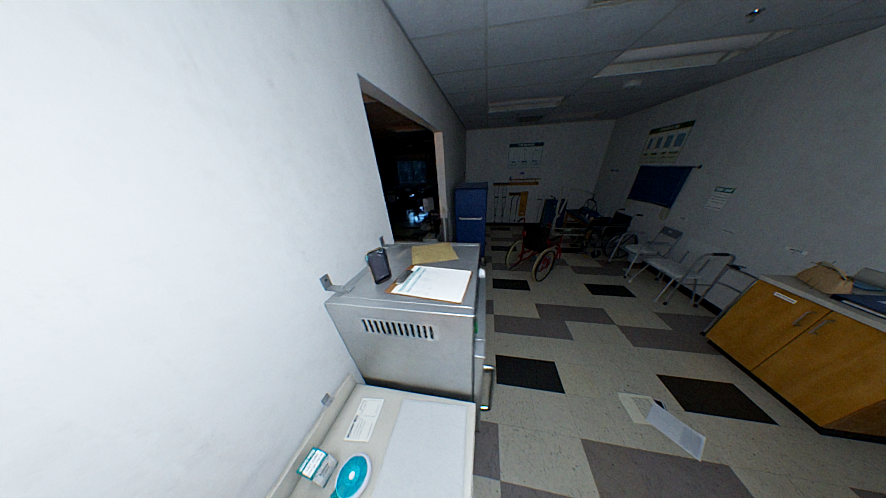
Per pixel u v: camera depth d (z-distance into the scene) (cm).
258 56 48.7
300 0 58.5
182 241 37.8
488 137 491.7
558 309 252.5
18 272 24.6
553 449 130.2
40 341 26.0
